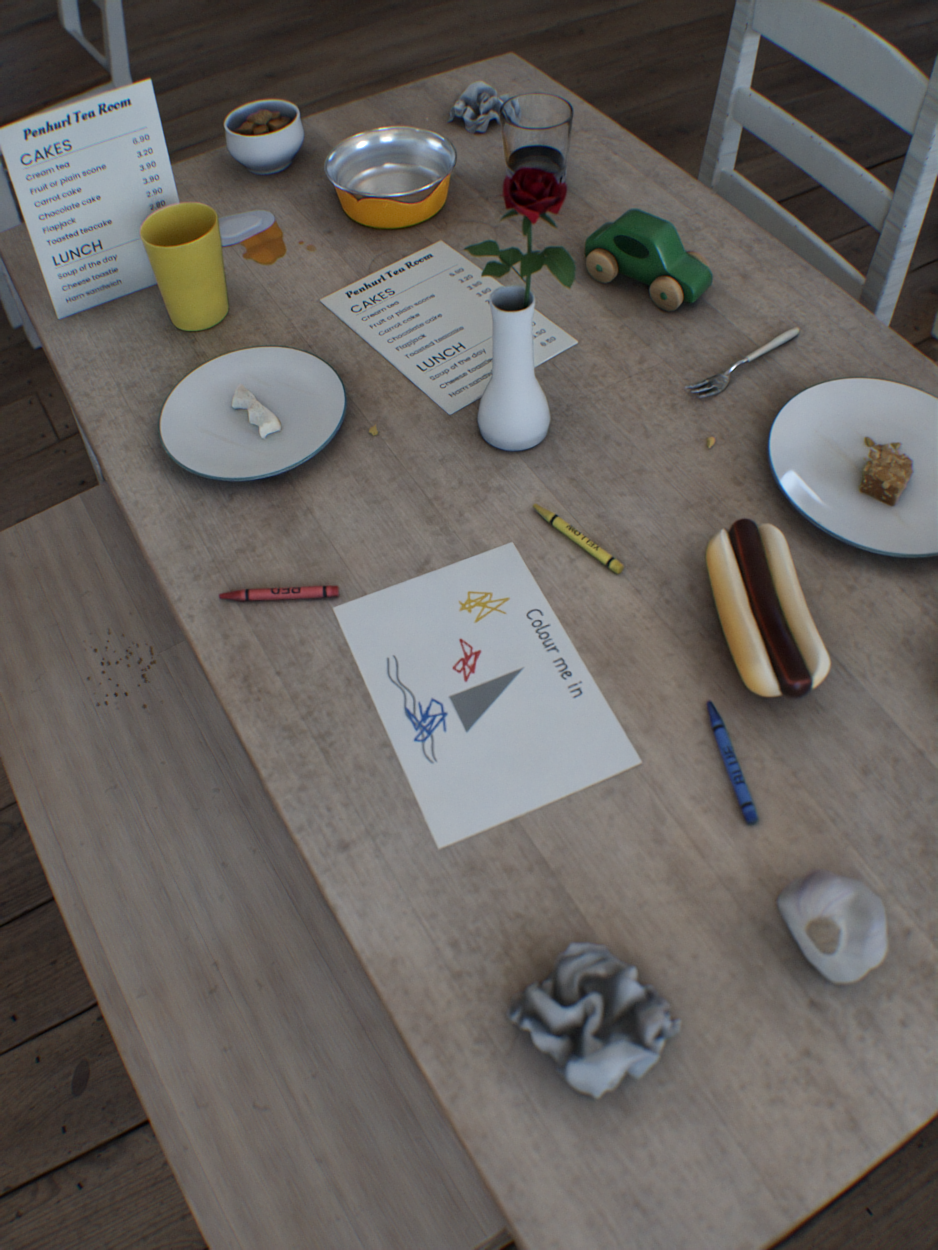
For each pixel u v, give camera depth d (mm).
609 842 711
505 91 1327
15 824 1595
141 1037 940
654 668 792
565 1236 564
